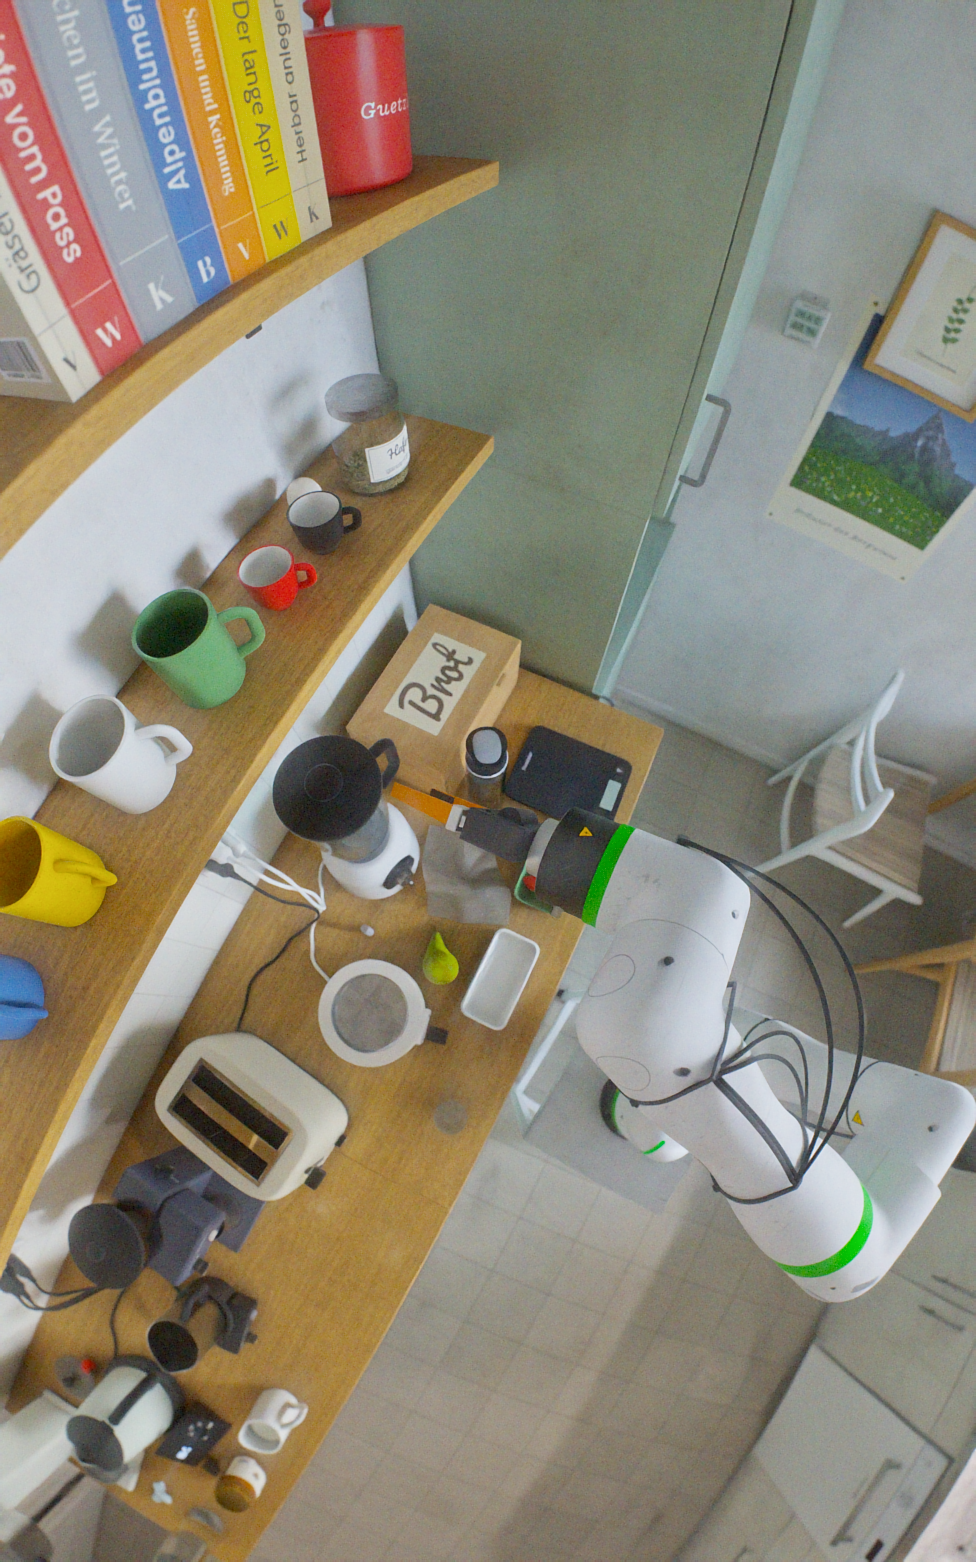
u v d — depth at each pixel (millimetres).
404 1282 792
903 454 930
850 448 986
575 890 508
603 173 377
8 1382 619
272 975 980
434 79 331
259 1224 819
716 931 435
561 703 1183
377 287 579
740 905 472
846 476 1045
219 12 132
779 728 1916
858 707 1625
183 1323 625
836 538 1190
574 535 834
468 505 875
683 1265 1491
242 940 1002
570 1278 1485
